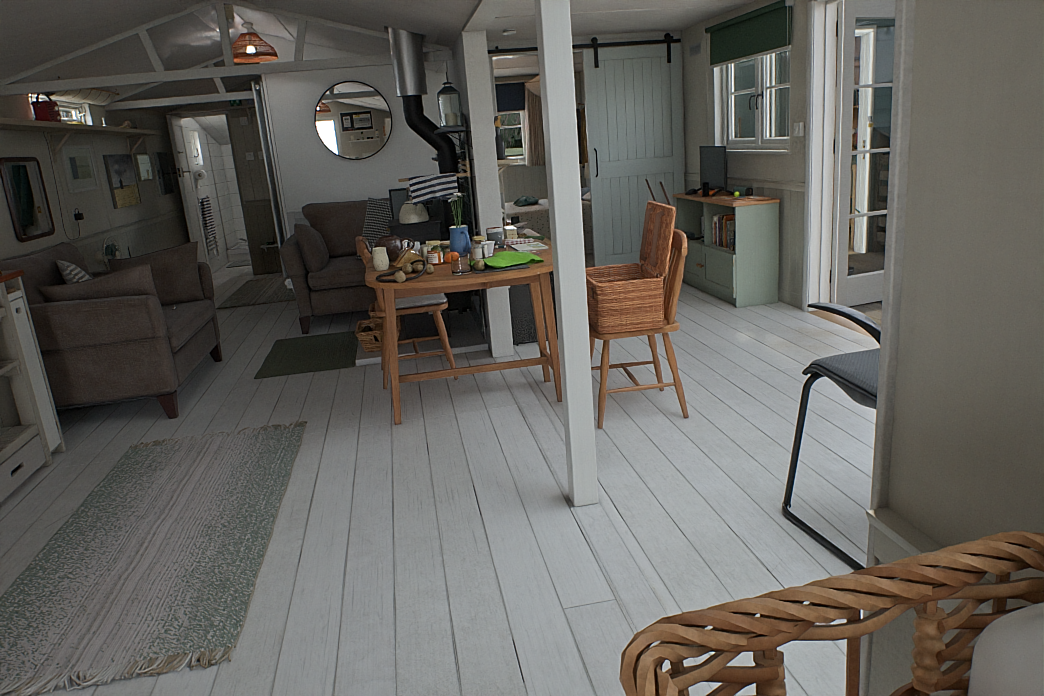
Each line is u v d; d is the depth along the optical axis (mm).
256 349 5145
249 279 8257
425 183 4178
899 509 765
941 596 355
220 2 4431
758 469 2761
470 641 1938
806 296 4898
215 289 7787
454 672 1827
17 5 3302
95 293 3694
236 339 5488
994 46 569
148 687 1850
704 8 5277
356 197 6258
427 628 2005
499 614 2040
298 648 1962
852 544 2224
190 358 4185
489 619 2022
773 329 4581
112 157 6052
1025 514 598
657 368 3602
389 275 3197
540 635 1939
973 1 583
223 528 2633
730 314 5023
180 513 2771
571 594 2103
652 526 2429
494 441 3227
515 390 3861
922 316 695
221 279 8435
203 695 1808
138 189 6580
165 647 1992
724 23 5462
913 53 660
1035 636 281
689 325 4833
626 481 2757
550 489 2745
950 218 642
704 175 5892
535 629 1965
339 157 6150
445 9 3566
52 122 4582
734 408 3370
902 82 665
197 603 2189
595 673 1783
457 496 2750
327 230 5918
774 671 337
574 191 2305
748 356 4097
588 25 5683
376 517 2641
